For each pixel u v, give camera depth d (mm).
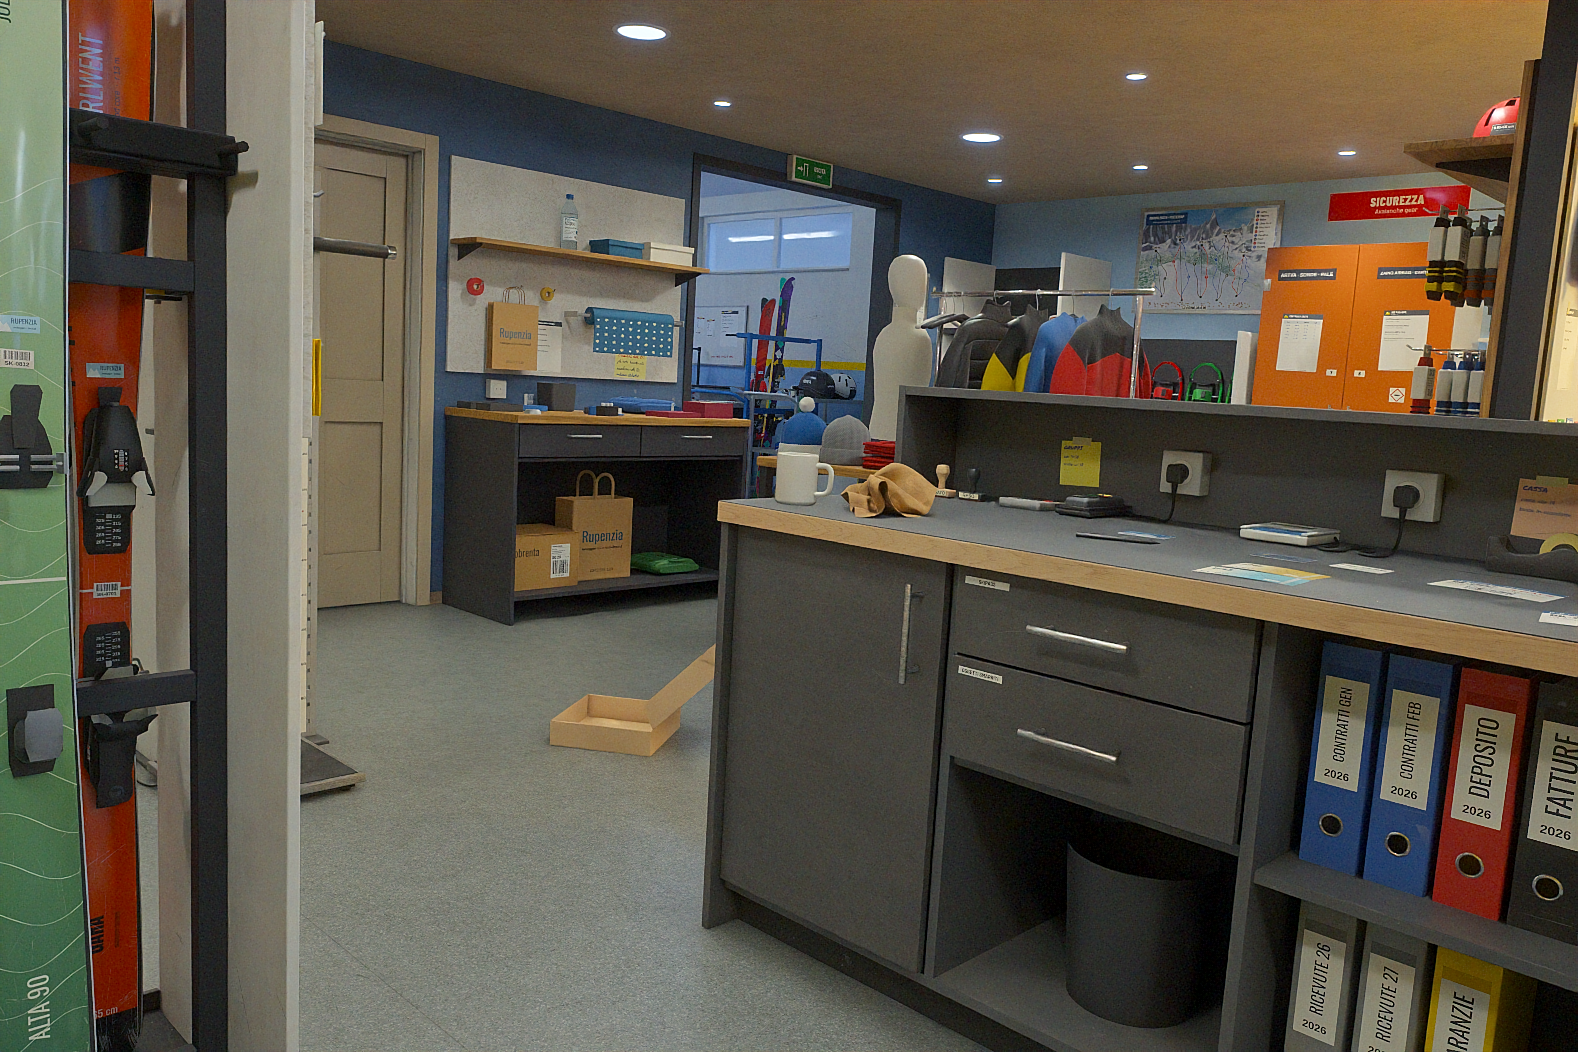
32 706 1415
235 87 1572
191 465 1636
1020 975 2092
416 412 5319
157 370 1834
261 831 1634
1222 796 1660
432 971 2190
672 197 6138
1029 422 2652
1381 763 1629
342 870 2597
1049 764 1855
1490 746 1534
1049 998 2018
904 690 2052
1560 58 2931
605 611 5530
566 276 5747
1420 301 5873
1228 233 6988
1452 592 1644
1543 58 2956
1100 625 1780
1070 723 1825
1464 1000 1570
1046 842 2276
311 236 1506
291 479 1517
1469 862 1620
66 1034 1486
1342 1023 1683
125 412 1611
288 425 1508
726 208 9991
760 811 2322
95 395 1623
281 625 1553
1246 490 2314
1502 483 2006
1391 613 1463
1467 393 3389
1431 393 3298
